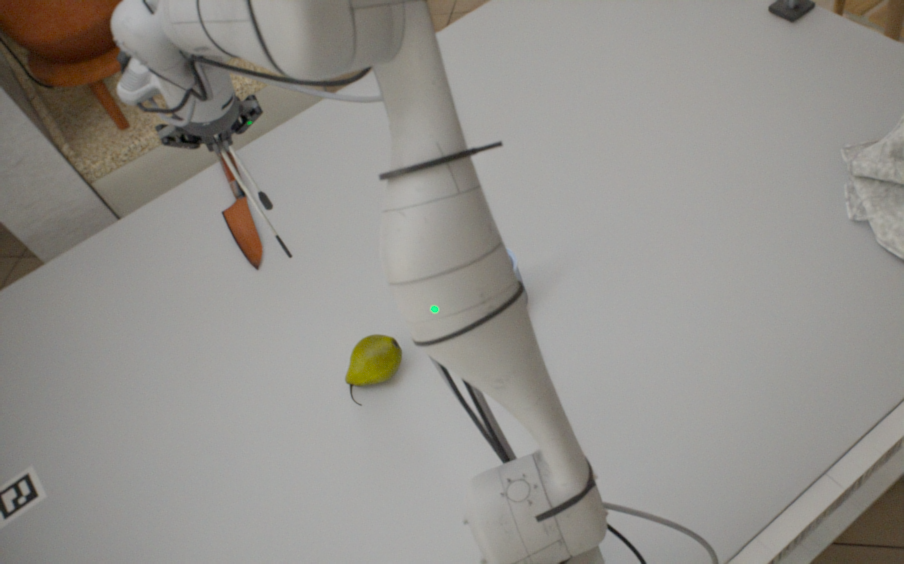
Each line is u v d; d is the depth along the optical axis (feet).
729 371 3.529
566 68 4.948
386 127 4.881
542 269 4.035
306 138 4.938
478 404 2.307
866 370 3.430
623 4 5.246
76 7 4.486
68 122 5.252
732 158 4.283
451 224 1.880
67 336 4.268
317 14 1.665
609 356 3.671
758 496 3.180
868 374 3.417
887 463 5.352
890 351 3.465
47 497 3.692
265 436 3.704
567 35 5.143
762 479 3.218
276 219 4.552
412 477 3.464
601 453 3.393
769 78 4.608
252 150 4.950
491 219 1.980
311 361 3.918
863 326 3.558
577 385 3.607
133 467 3.716
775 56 4.713
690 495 3.225
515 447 3.472
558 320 3.834
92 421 3.909
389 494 3.433
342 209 4.516
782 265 3.821
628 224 4.122
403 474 3.479
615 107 4.666
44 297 4.470
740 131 4.393
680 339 3.666
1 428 3.971
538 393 2.037
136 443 3.793
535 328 3.827
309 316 4.090
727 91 4.599
